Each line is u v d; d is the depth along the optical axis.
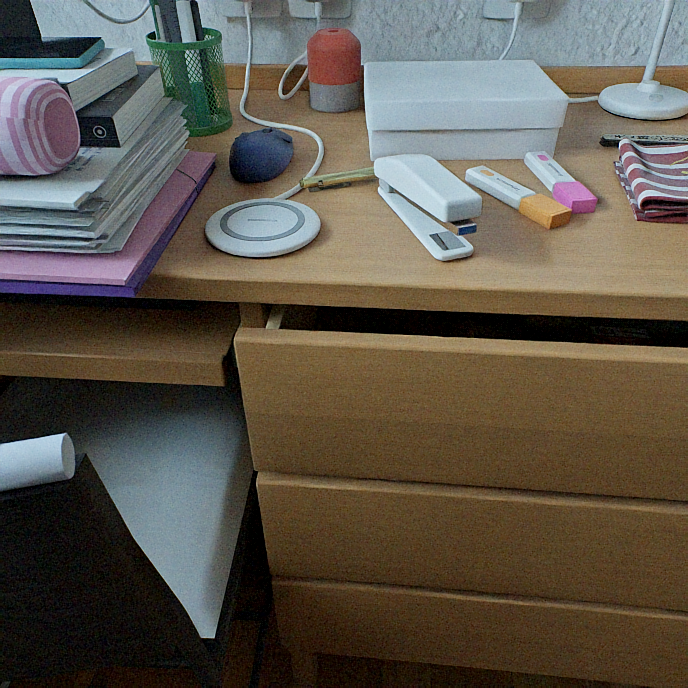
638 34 0.791
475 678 0.976
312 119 0.741
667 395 0.464
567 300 0.442
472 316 0.726
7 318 0.573
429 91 0.618
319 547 0.636
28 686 0.977
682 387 0.458
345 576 0.667
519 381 0.469
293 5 0.795
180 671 0.988
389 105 0.596
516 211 0.539
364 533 0.613
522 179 0.593
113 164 0.447
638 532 0.571
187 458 0.678
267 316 0.521
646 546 0.583
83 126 0.463
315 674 0.958
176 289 0.467
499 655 0.745
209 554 0.600
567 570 0.621
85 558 0.337
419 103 0.595
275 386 0.495
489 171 0.577
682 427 0.483
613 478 0.528
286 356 0.474
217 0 0.808
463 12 0.791
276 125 0.715
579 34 0.796
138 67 0.561
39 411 0.743
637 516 0.557
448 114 0.601
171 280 0.462
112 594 0.372
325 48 0.712
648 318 0.446
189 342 0.542
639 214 0.521
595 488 0.538
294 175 0.607
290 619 0.738
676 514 0.550
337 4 0.790
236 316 0.573
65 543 0.322
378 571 0.655
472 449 0.521
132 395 0.760
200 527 0.617
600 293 0.437
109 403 0.748
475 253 0.481
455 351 0.456
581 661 0.734
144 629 0.416
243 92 0.831
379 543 0.622
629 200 0.545
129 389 0.770
